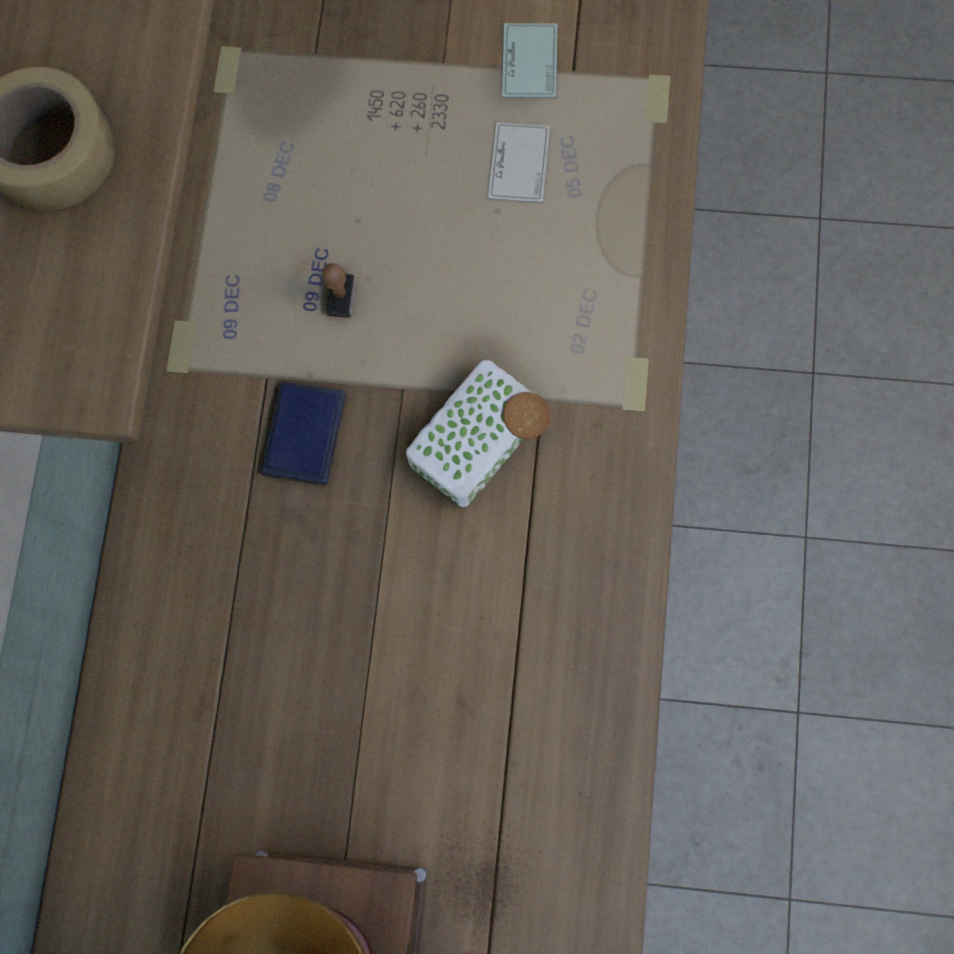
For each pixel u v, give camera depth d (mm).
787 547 2295
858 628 2255
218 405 1455
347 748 1357
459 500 1380
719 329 2399
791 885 2158
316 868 1214
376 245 1493
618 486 1412
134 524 1426
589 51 1542
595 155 1508
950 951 2122
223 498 1428
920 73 2507
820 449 2336
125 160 931
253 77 1553
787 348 2384
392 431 1438
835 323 2392
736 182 2469
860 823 2177
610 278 1470
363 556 1406
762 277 2420
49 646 1302
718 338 2395
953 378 2357
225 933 1062
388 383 1452
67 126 940
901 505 2304
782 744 2214
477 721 1357
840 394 2359
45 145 937
